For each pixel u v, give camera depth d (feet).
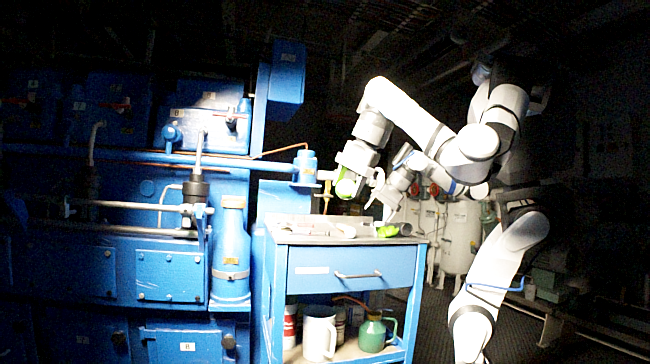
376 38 6.389
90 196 2.474
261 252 3.403
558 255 5.223
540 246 5.760
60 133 2.613
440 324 6.309
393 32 5.375
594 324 3.784
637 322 3.263
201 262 2.636
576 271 5.686
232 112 3.075
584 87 5.697
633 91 4.492
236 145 3.276
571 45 4.663
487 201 7.208
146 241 2.508
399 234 2.782
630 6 3.312
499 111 1.647
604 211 4.756
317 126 10.041
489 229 7.055
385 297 8.198
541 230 2.107
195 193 2.778
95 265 2.301
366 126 2.094
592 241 5.150
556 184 2.134
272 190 3.648
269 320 3.274
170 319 2.743
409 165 3.161
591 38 5.005
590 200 2.050
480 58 2.455
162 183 3.108
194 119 3.123
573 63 5.339
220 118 3.217
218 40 7.371
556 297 4.947
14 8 3.734
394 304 7.645
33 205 2.580
